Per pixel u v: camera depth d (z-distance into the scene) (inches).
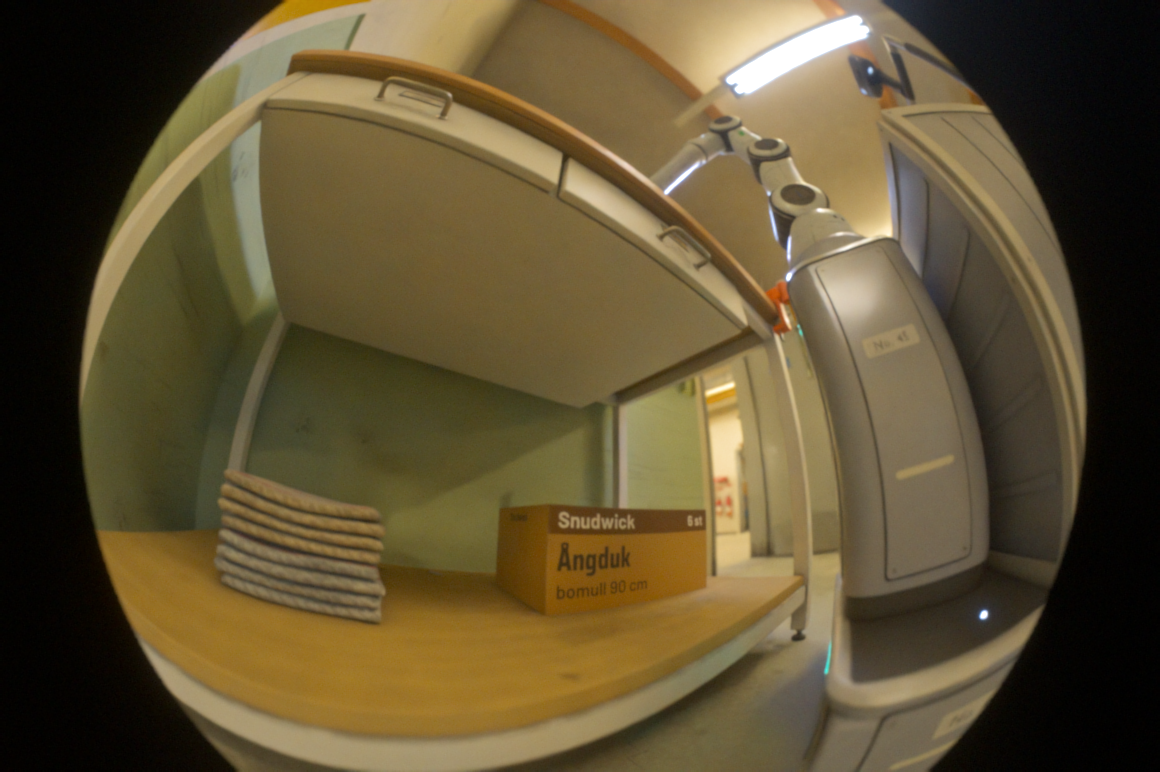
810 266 12.60
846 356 10.64
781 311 27.98
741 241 117.02
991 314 3.76
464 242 16.74
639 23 38.38
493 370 32.39
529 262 18.62
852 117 45.30
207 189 5.60
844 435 10.37
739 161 81.06
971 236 3.37
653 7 31.85
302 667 4.05
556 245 17.32
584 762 7.77
